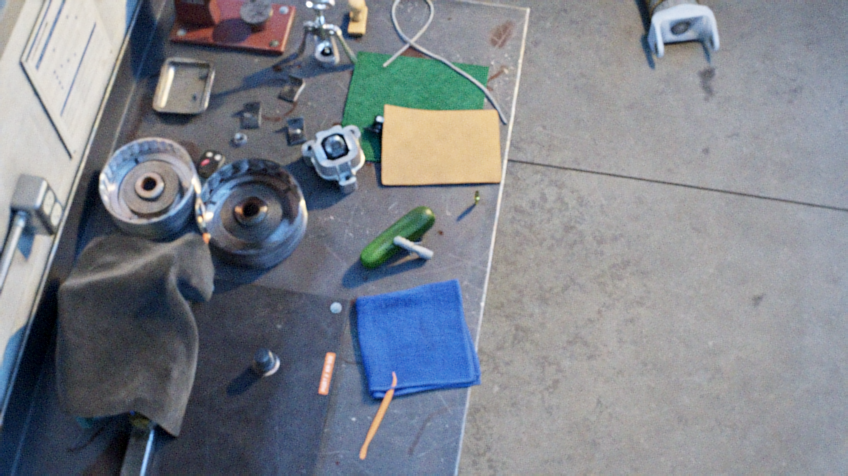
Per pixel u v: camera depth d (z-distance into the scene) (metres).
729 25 3.235
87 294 1.705
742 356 2.772
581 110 3.101
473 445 2.678
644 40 3.209
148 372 1.723
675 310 2.831
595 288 2.860
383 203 1.978
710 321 2.816
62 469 1.762
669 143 3.052
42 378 1.833
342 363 1.845
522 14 2.162
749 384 2.739
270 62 2.116
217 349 1.840
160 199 1.937
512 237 2.927
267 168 1.952
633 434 2.686
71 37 1.774
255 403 1.798
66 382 1.682
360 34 2.132
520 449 2.673
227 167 1.936
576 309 2.835
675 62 3.174
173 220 1.914
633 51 3.191
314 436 1.773
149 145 1.976
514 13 2.163
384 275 1.916
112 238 1.821
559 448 2.673
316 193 1.988
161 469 1.748
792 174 3.007
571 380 2.750
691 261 2.892
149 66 2.115
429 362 1.839
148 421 1.700
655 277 2.873
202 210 1.917
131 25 2.037
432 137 2.027
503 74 2.099
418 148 2.016
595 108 3.104
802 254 2.898
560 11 3.256
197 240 1.814
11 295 1.703
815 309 2.827
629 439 2.680
